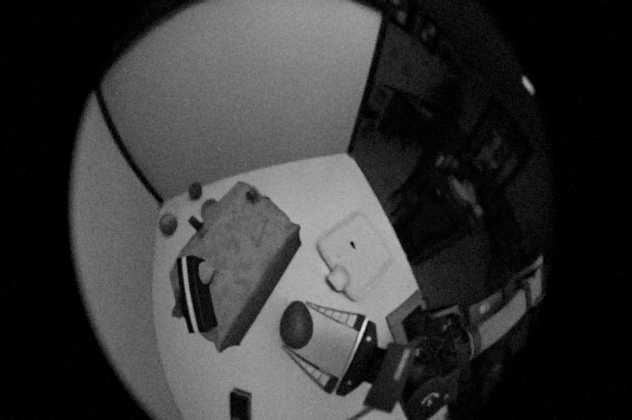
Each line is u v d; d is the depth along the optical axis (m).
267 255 0.275
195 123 0.318
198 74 0.222
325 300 0.364
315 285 0.383
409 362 0.074
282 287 0.370
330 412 0.187
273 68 0.307
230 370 0.223
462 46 0.748
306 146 0.577
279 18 0.199
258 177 0.551
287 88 0.370
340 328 0.327
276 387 0.222
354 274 0.398
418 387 0.057
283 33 0.236
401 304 0.358
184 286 0.160
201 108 0.297
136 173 0.260
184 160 0.382
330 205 0.521
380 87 1.868
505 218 1.221
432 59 1.413
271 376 0.239
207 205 0.390
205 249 0.245
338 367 0.268
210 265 0.211
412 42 1.203
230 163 0.494
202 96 0.274
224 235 0.266
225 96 0.311
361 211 0.523
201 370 0.193
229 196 0.332
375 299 0.371
